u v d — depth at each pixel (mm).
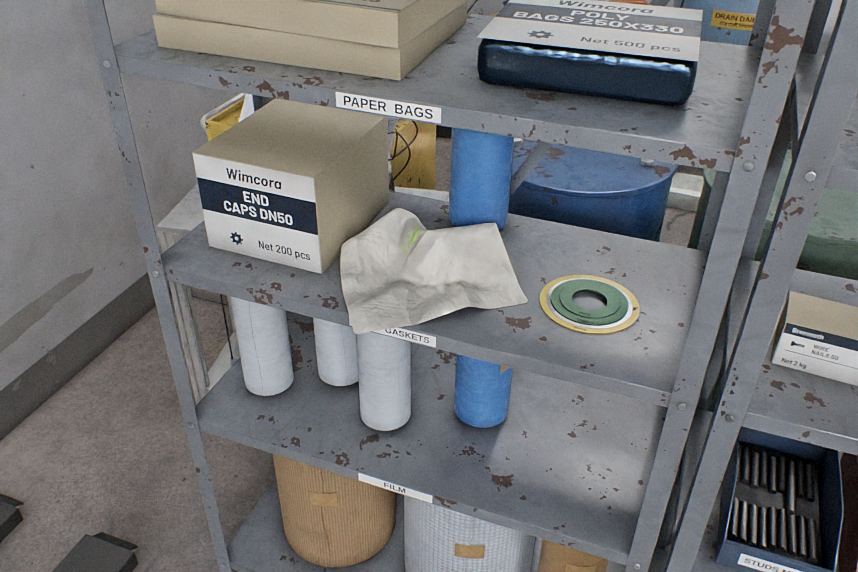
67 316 2580
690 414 1156
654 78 1007
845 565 1334
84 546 1998
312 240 1367
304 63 1147
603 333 1266
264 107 1541
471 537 1627
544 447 1595
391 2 1084
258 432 1620
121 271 2788
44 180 2362
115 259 2744
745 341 1055
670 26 1107
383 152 1543
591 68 1026
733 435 1148
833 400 1144
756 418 1121
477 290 1354
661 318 1306
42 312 2469
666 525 1927
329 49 1120
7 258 2293
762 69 860
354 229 1494
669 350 1236
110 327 2795
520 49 1046
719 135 961
